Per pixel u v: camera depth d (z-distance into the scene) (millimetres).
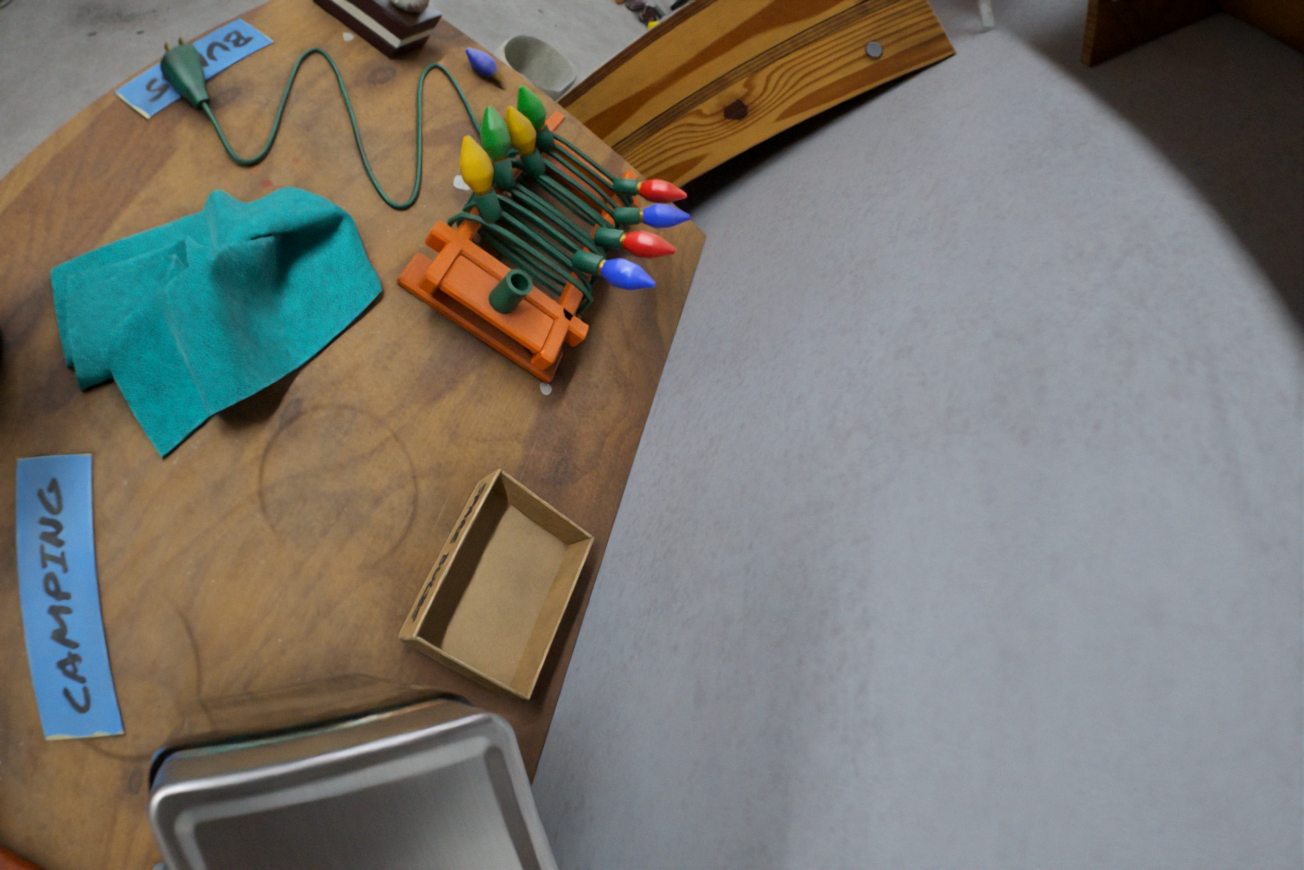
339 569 268
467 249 335
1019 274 230
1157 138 177
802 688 212
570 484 387
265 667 224
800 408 315
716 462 350
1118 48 214
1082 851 96
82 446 180
